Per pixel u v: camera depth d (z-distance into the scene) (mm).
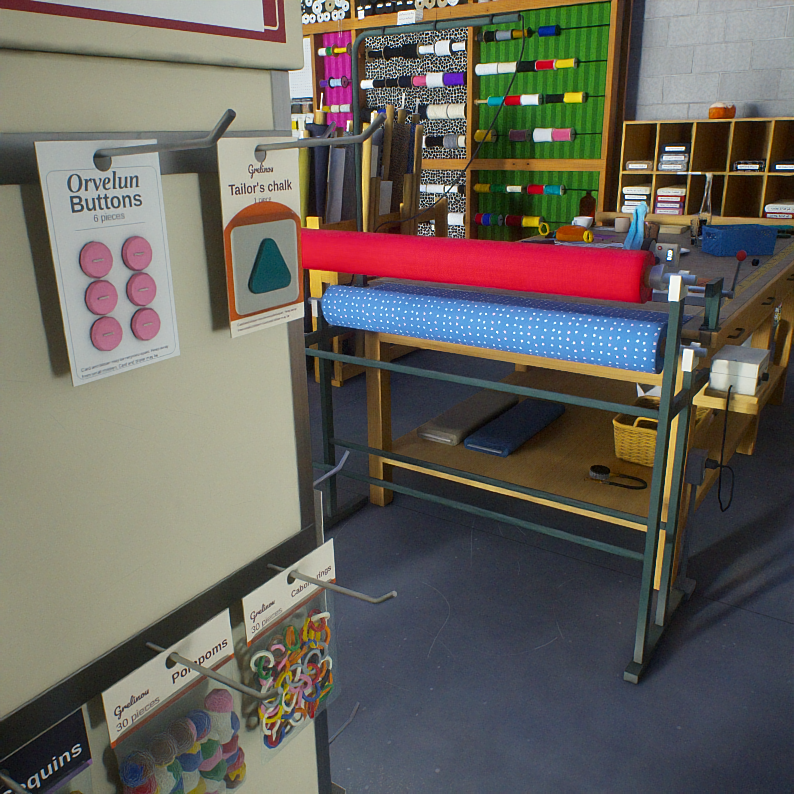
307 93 7280
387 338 2848
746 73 5523
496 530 2905
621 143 5983
